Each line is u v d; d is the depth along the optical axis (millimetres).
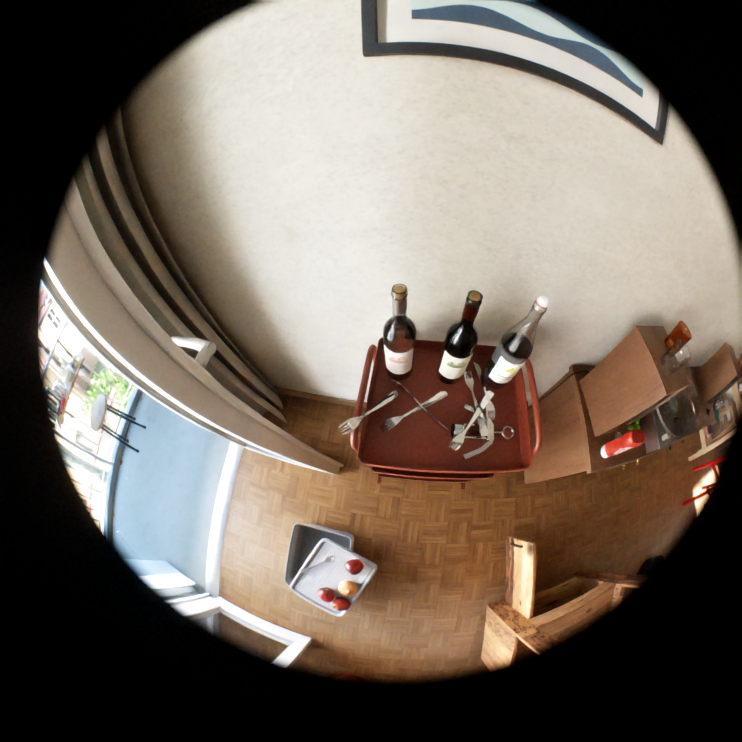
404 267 533
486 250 466
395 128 298
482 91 224
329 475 1058
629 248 359
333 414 1273
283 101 251
